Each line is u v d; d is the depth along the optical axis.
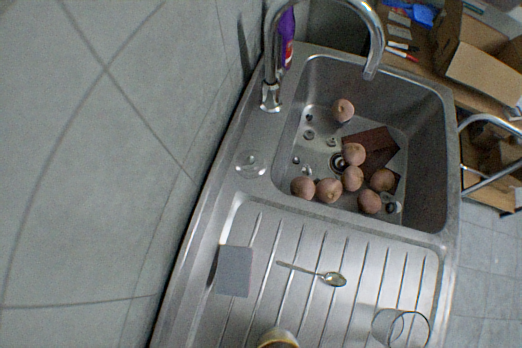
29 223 0.123
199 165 0.412
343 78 0.677
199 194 0.448
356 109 0.776
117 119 0.194
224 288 0.402
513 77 0.539
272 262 0.448
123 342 0.271
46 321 0.140
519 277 1.138
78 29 0.120
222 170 0.469
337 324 0.405
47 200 0.138
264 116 0.551
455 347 1.033
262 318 0.412
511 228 1.264
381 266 0.440
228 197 0.486
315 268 0.442
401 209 0.659
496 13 0.743
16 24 0.074
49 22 0.095
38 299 0.133
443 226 0.461
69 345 0.167
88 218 0.186
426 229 0.525
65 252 0.162
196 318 0.407
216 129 0.442
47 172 0.133
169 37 0.224
